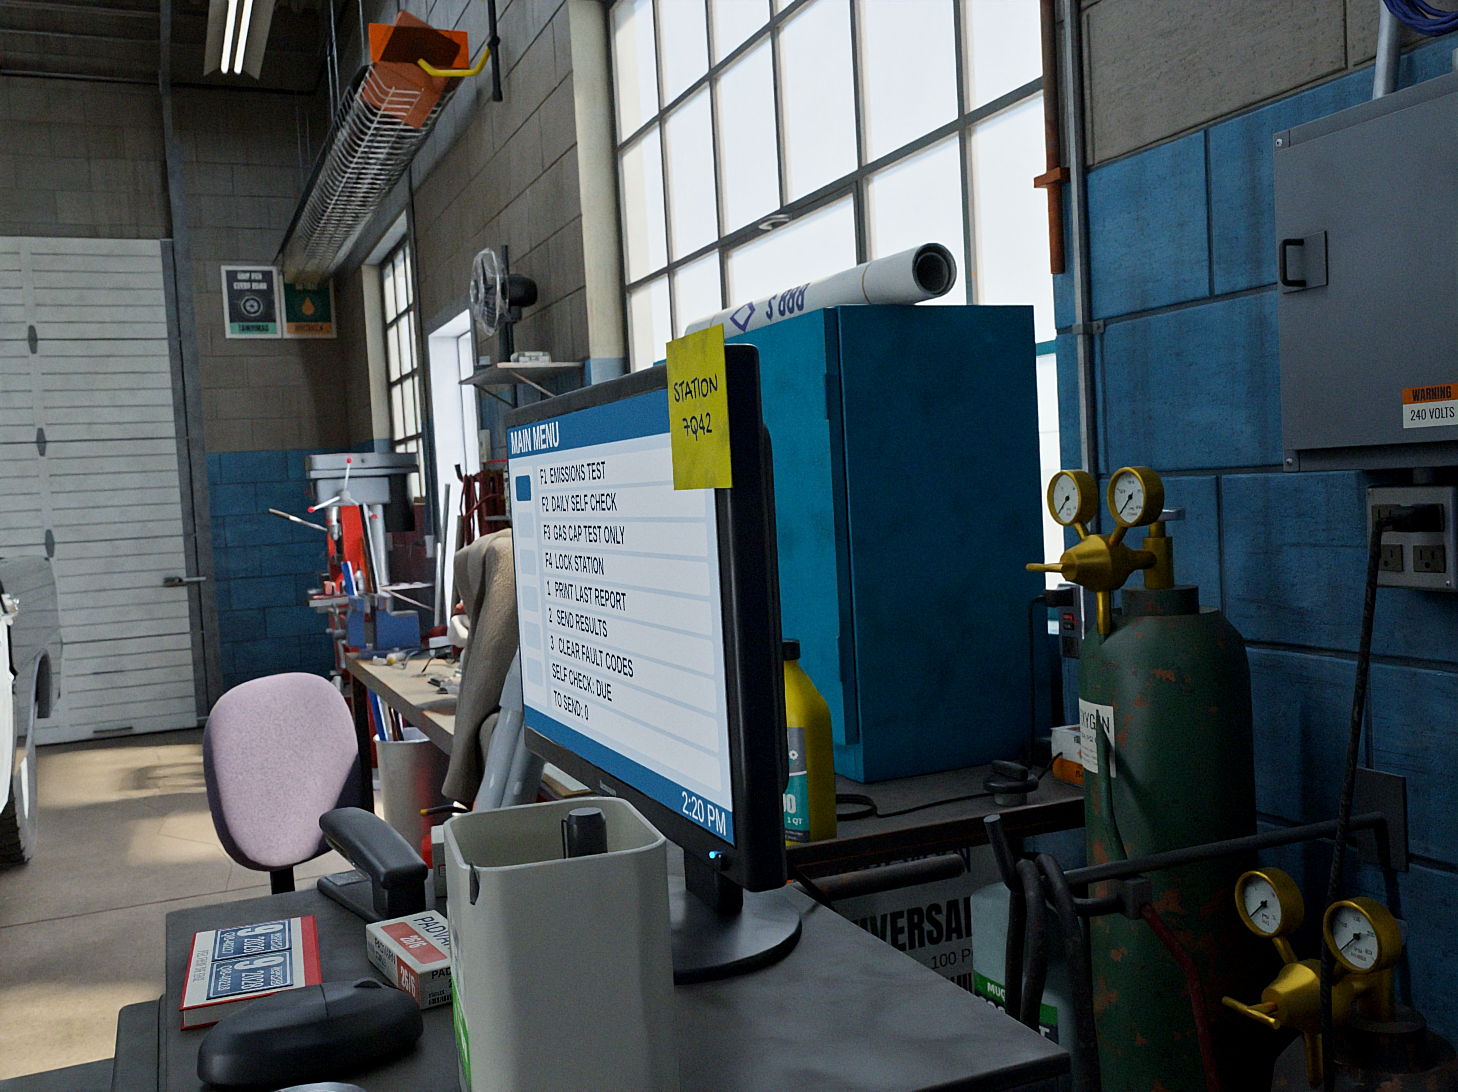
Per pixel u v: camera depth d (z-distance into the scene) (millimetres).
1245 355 1541
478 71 4534
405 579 7168
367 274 7832
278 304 8671
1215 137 1562
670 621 713
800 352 1811
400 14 4654
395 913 888
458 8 5067
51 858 5451
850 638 1769
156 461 8379
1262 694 1554
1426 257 1196
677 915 835
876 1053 657
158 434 8380
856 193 2578
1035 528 1874
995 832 1219
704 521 658
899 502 1789
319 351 8793
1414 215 1204
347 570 4898
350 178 6245
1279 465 1511
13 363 8065
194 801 6371
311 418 8788
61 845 5660
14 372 8068
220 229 8545
